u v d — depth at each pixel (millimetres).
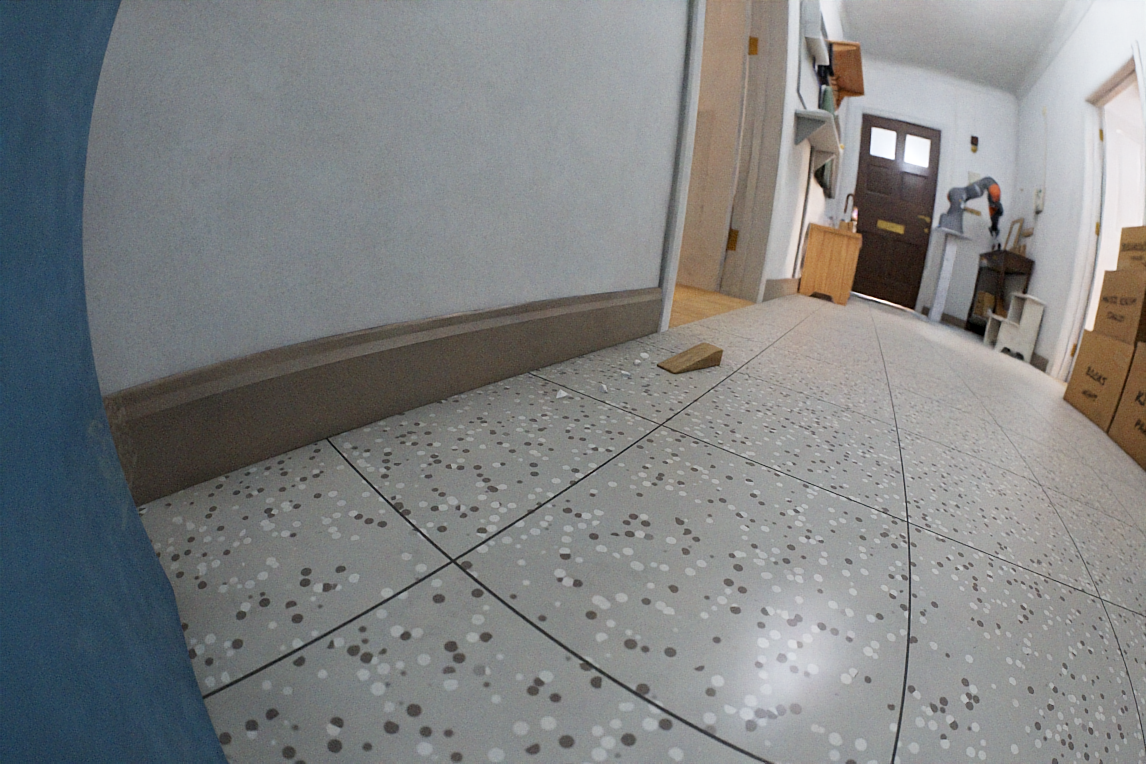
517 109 439
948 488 386
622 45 531
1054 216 1629
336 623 197
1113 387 683
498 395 519
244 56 195
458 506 316
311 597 209
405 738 145
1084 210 1186
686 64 680
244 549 227
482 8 338
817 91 1747
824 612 234
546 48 430
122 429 204
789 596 250
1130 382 568
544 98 463
